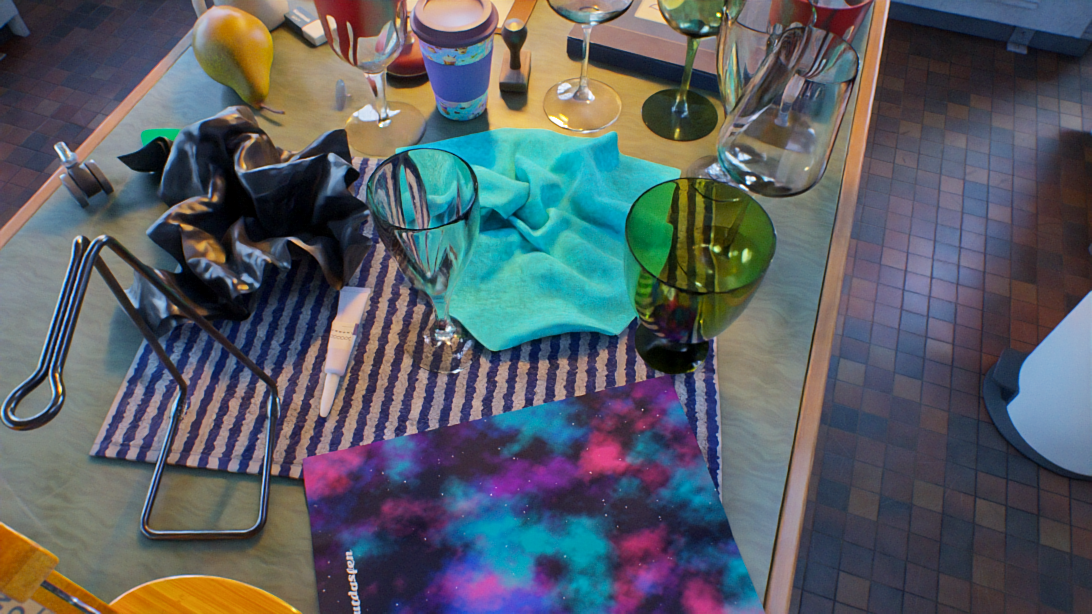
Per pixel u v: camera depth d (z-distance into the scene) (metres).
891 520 1.498
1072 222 1.915
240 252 0.680
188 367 0.674
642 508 0.607
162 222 0.699
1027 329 1.742
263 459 0.628
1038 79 2.207
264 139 0.755
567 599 0.572
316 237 0.720
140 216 0.774
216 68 0.834
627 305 0.704
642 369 0.676
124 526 0.601
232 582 0.560
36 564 0.294
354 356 0.682
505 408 0.655
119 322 0.705
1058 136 2.081
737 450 0.640
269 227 0.733
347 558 0.588
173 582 0.560
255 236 0.734
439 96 0.830
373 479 0.619
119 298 0.511
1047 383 1.489
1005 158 2.035
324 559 0.587
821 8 0.671
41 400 0.661
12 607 0.562
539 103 0.868
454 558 0.589
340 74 0.893
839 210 0.785
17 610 0.561
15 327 0.701
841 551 1.465
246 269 0.678
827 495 1.525
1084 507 1.515
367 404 0.656
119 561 0.587
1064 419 1.472
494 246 0.728
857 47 0.925
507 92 0.878
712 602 0.572
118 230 0.764
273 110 0.844
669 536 0.596
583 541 0.595
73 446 0.638
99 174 0.763
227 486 0.620
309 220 0.743
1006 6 2.155
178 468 0.628
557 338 0.693
